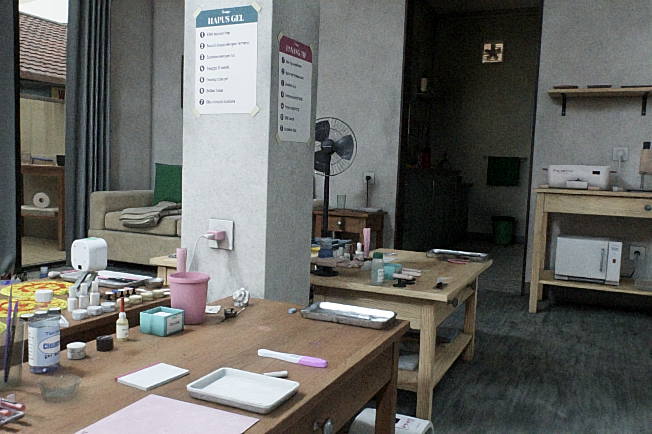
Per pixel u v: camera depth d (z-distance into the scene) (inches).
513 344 112.37
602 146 147.06
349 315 58.04
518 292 162.11
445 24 283.73
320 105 178.97
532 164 154.16
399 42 167.29
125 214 167.00
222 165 67.25
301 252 73.78
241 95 65.52
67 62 169.91
